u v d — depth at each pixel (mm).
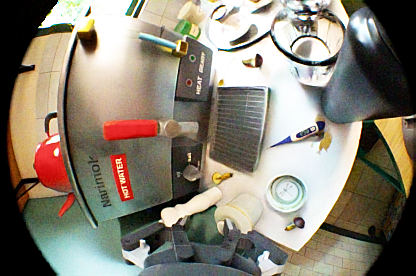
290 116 208
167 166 203
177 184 234
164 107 174
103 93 102
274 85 222
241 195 286
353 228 368
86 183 99
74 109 77
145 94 146
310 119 178
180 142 247
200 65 204
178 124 140
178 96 191
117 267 101
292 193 202
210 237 256
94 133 104
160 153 187
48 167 65
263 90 238
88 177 102
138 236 67
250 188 286
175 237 76
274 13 169
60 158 88
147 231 80
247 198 265
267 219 250
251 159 261
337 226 518
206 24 319
